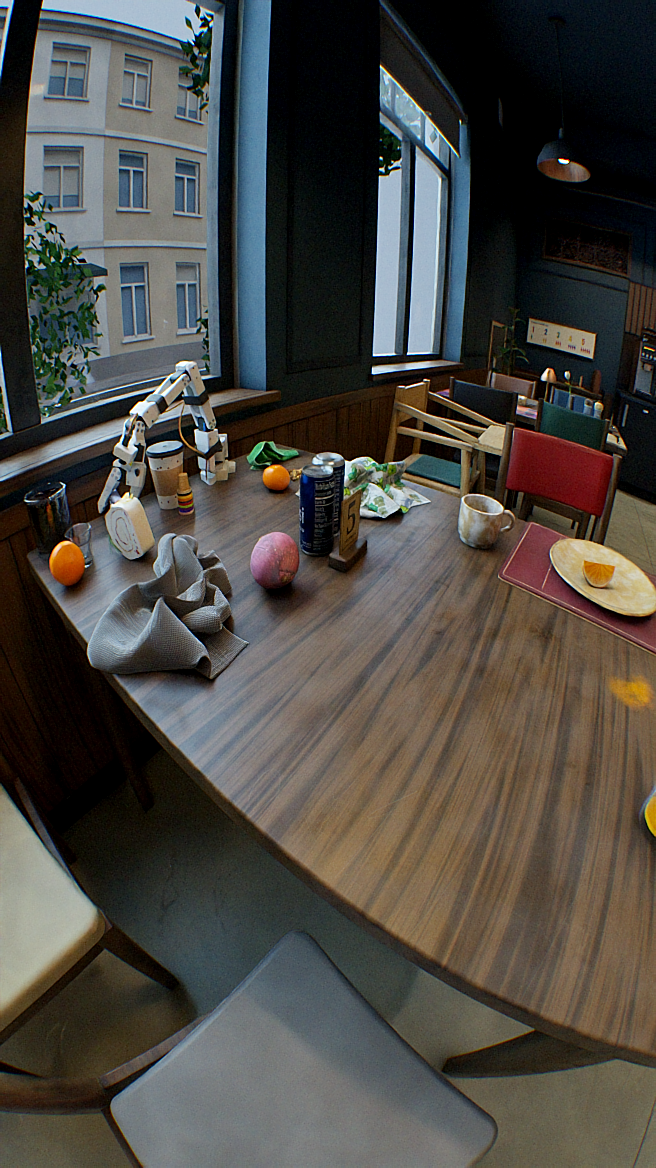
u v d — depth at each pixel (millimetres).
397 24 1028
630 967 170
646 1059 108
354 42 894
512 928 224
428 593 582
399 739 380
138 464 715
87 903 442
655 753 327
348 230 1254
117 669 430
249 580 600
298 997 378
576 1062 210
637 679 421
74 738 909
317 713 406
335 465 653
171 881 867
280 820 311
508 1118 375
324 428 1492
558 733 371
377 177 1282
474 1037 553
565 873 251
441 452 2307
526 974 193
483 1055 393
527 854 272
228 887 874
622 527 2717
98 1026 532
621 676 428
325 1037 335
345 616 537
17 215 549
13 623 710
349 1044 327
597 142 1939
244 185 943
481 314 2858
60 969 361
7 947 344
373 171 1250
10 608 697
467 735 380
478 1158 180
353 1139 225
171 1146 198
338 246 1240
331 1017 357
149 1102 239
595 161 2090
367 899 257
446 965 211
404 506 818
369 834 301
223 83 775
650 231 2605
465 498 716
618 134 1774
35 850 483
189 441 996
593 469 985
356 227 1284
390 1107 256
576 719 383
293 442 1363
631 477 3319
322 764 357
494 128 1969
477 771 345
